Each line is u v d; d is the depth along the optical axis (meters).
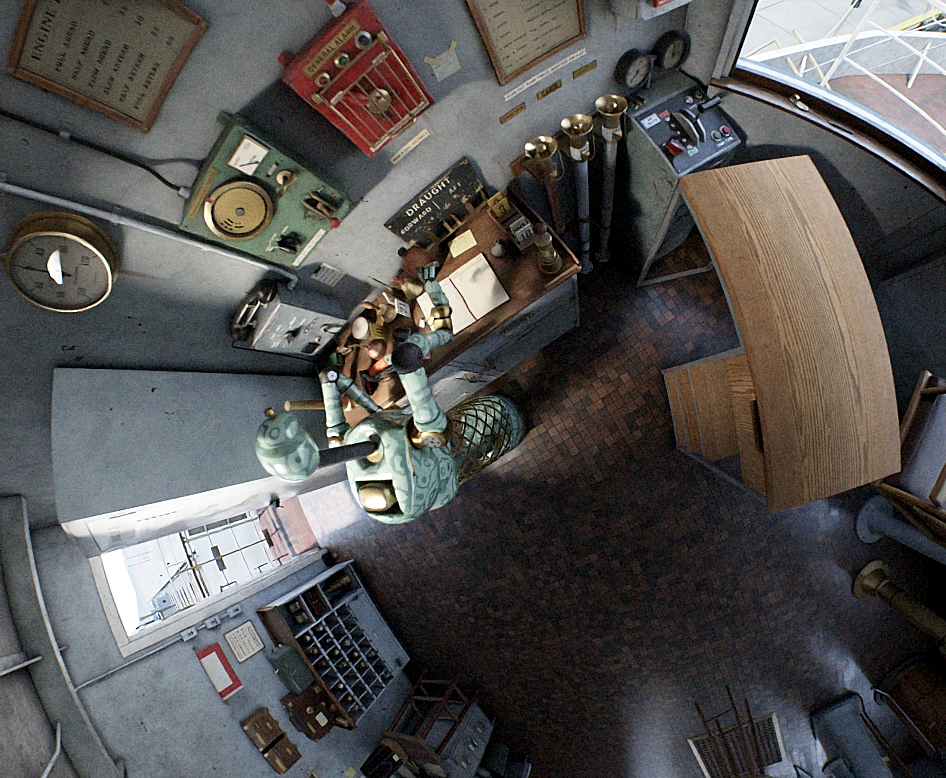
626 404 1.549
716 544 1.301
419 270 0.720
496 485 1.879
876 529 0.750
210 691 1.042
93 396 0.462
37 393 0.376
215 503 0.809
